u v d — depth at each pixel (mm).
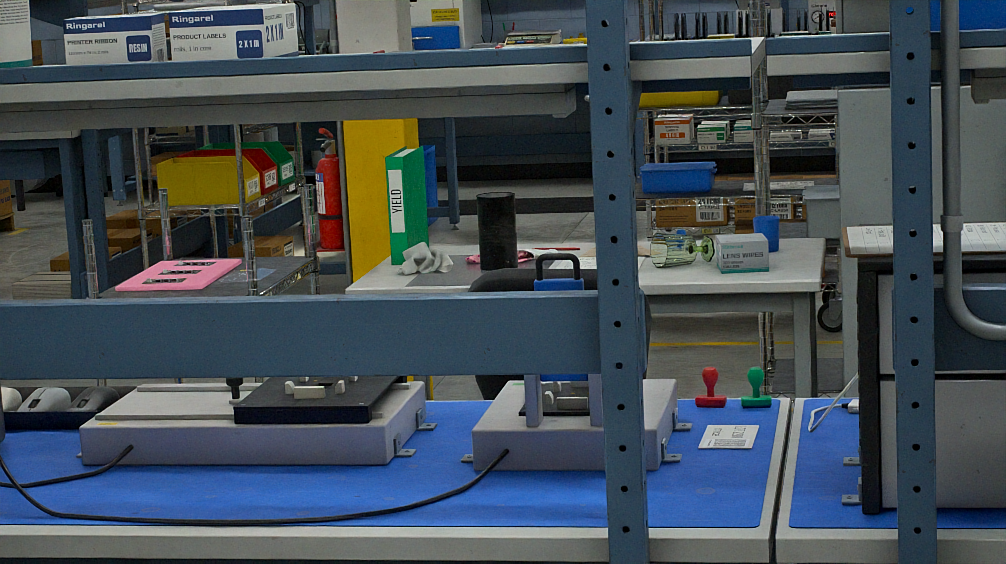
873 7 4816
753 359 7538
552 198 11981
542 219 11247
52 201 13096
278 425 2896
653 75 2387
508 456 2810
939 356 2389
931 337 2341
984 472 2506
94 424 2956
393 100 2604
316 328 2518
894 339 2391
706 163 8186
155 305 2550
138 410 3029
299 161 9097
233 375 2549
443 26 12669
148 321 2556
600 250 2390
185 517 2674
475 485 2754
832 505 2580
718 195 7932
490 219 5235
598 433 2781
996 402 2488
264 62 2467
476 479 2745
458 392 7256
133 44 2678
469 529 2564
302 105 2626
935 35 2322
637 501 2439
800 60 2354
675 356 7656
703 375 3105
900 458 2373
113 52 2682
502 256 5251
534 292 2479
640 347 2437
